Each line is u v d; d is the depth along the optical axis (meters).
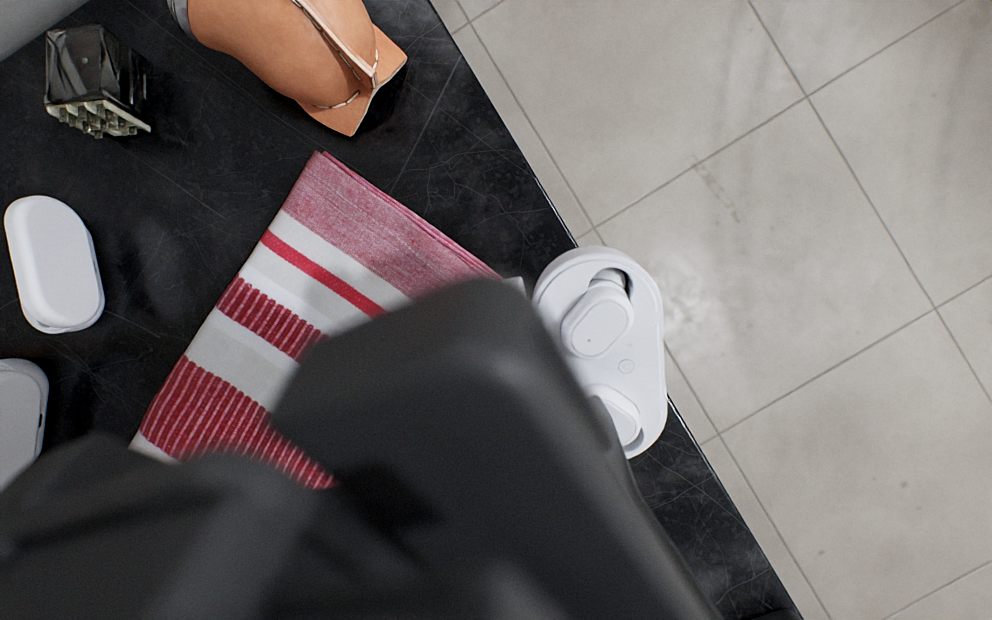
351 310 0.271
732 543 0.273
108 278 0.287
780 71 1.071
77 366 0.289
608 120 1.092
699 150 1.084
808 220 1.076
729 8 1.072
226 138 0.281
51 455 0.056
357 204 0.257
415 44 0.274
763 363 1.090
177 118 0.282
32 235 0.235
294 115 0.279
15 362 0.275
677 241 1.092
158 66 0.282
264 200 0.281
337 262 0.267
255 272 0.267
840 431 1.085
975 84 1.051
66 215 0.256
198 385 0.272
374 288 0.269
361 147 0.277
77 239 0.260
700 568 0.274
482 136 0.274
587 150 1.096
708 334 1.094
